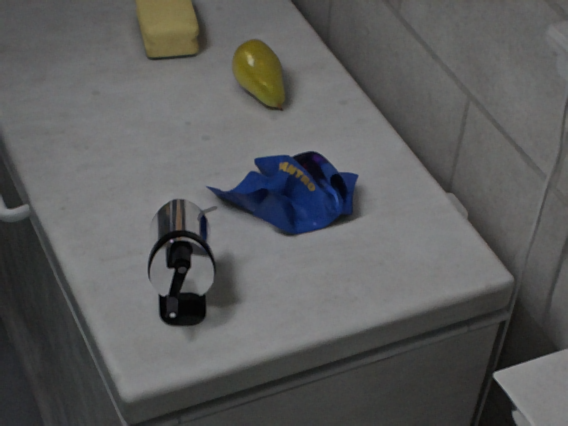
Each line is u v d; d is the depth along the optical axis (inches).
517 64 60.65
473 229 61.44
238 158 64.28
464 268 59.31
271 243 59.82
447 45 66.69
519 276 61.84
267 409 57.85
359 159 64.76
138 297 56.76
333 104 68.05
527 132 61.62
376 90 76.82
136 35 71.76
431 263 59.43
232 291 57.37
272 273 58.36
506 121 63.21
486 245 60.66
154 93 67.88
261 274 58.27
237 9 74.28
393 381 60.96
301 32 72.90
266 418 58.40
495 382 73.11
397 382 61.20
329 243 60.05
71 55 70.00
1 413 93.69
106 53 70.32
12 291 84.34
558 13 56.14
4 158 67.56
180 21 69.32
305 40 72.33
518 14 59.27
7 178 68.77
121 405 53.41
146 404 53.34
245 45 66.59
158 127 65.76
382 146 65.65
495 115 64.07
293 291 57.58
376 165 64.49
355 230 60.82
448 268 59.25
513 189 64.55
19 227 70.15
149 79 68.77
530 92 60.28
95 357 56.34
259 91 66.62
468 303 58.63
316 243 60.00
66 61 69.56
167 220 53.97
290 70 70.11
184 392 53.91
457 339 60.65
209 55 70.73
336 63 70.84
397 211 61.99
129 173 62.96
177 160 63.90
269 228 60.58
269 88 66.35
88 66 69.33
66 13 72.98
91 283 57.24
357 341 56.89
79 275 57.57
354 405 61.04
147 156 64.00
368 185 63.30
